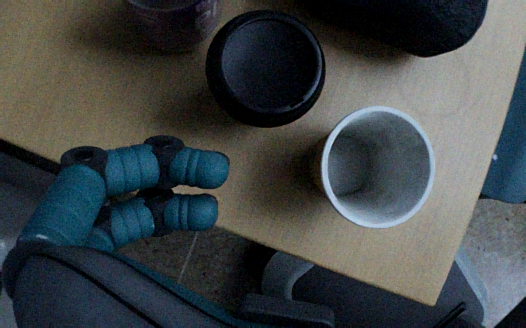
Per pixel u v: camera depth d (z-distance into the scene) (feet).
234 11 1.062
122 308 0.198
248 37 0.738
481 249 3.881
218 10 0.891
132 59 1.039
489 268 3.912
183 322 0.194
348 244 1.154
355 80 1.118
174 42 0.925
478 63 1.162
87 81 1.028
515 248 3.937
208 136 1.081
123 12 1.024
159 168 0.419
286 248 1.132
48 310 0.213
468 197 1.191
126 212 0.416
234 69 0.739
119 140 1.053
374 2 0.838
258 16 0.731
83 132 1.039
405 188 0.940
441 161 1.170
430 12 0.831
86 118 1.037
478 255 3.882
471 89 1.165
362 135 1.057
